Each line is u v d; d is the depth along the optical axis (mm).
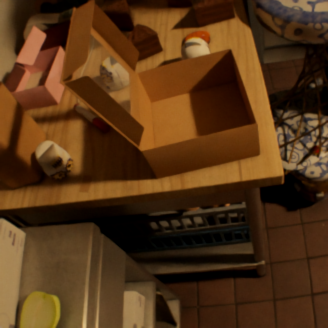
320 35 780
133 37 855
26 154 728
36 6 1093
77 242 667
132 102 653
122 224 1106
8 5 1045
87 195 720
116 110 529
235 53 827
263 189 1600
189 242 1309
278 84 1899
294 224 1474
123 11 937
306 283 1326
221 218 1166
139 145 614
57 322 560
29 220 897
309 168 1309
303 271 1356
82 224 686
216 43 863
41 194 754
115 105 520
